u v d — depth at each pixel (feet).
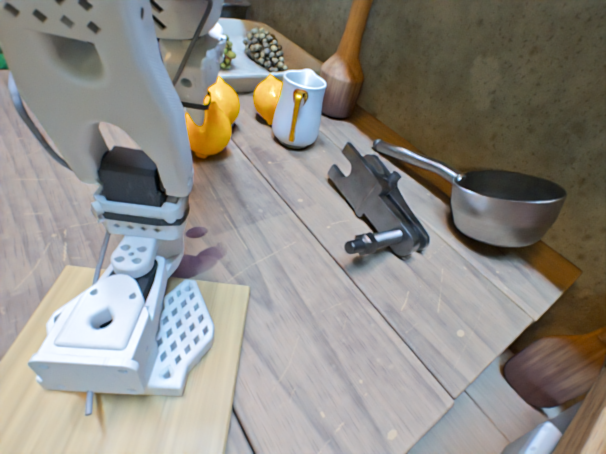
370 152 1.828
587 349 1.420
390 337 1.014
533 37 1.430
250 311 0.969
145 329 0.616
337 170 1.457
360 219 1.390
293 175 1.506
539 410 1.667
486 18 1.552
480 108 1.689
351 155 1.374
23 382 0.693
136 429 0.680
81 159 0.574
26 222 1.011
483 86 1.648
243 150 1.561
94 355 0.554
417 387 0.919
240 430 0.752
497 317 1.172
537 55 1.437
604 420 0.828
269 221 1.256
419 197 1.615
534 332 1.799
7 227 0.984
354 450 0.774
